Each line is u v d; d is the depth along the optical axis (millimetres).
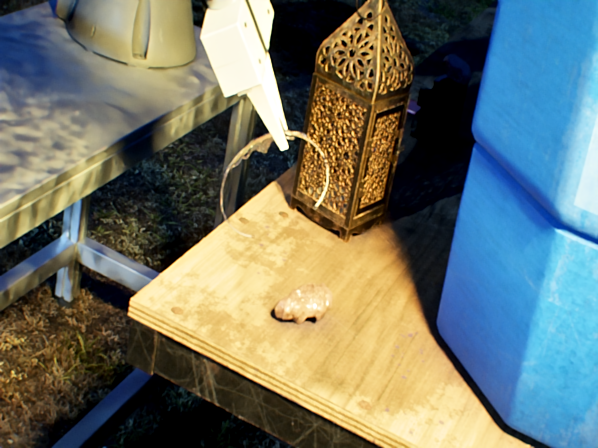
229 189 2255
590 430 1243
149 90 1891
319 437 1286
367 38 1549
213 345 1310
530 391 1260
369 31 1551
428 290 1548
